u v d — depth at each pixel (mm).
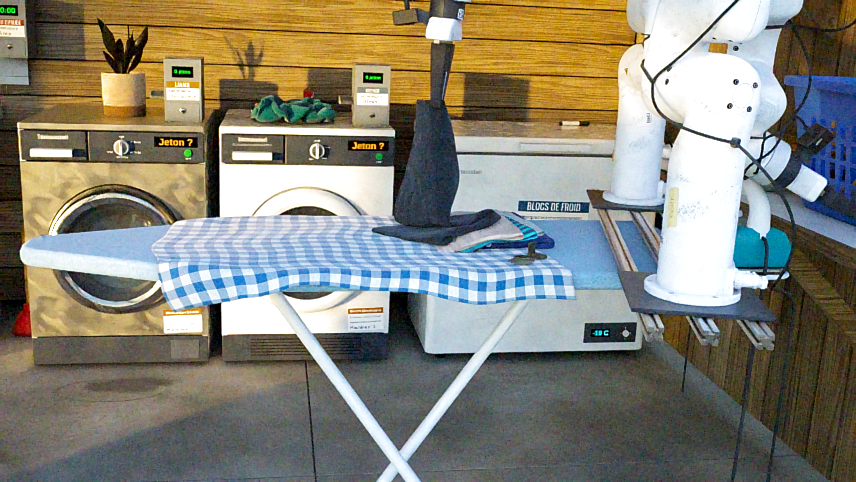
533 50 3780
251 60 3606
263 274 1300
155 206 3040
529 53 3781
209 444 2661
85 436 2673
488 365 3372
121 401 2922
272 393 3039
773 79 1343
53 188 3010
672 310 1128
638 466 2643
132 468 2501
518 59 3779
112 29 3492
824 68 2510
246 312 3223
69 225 3008
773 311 2717
